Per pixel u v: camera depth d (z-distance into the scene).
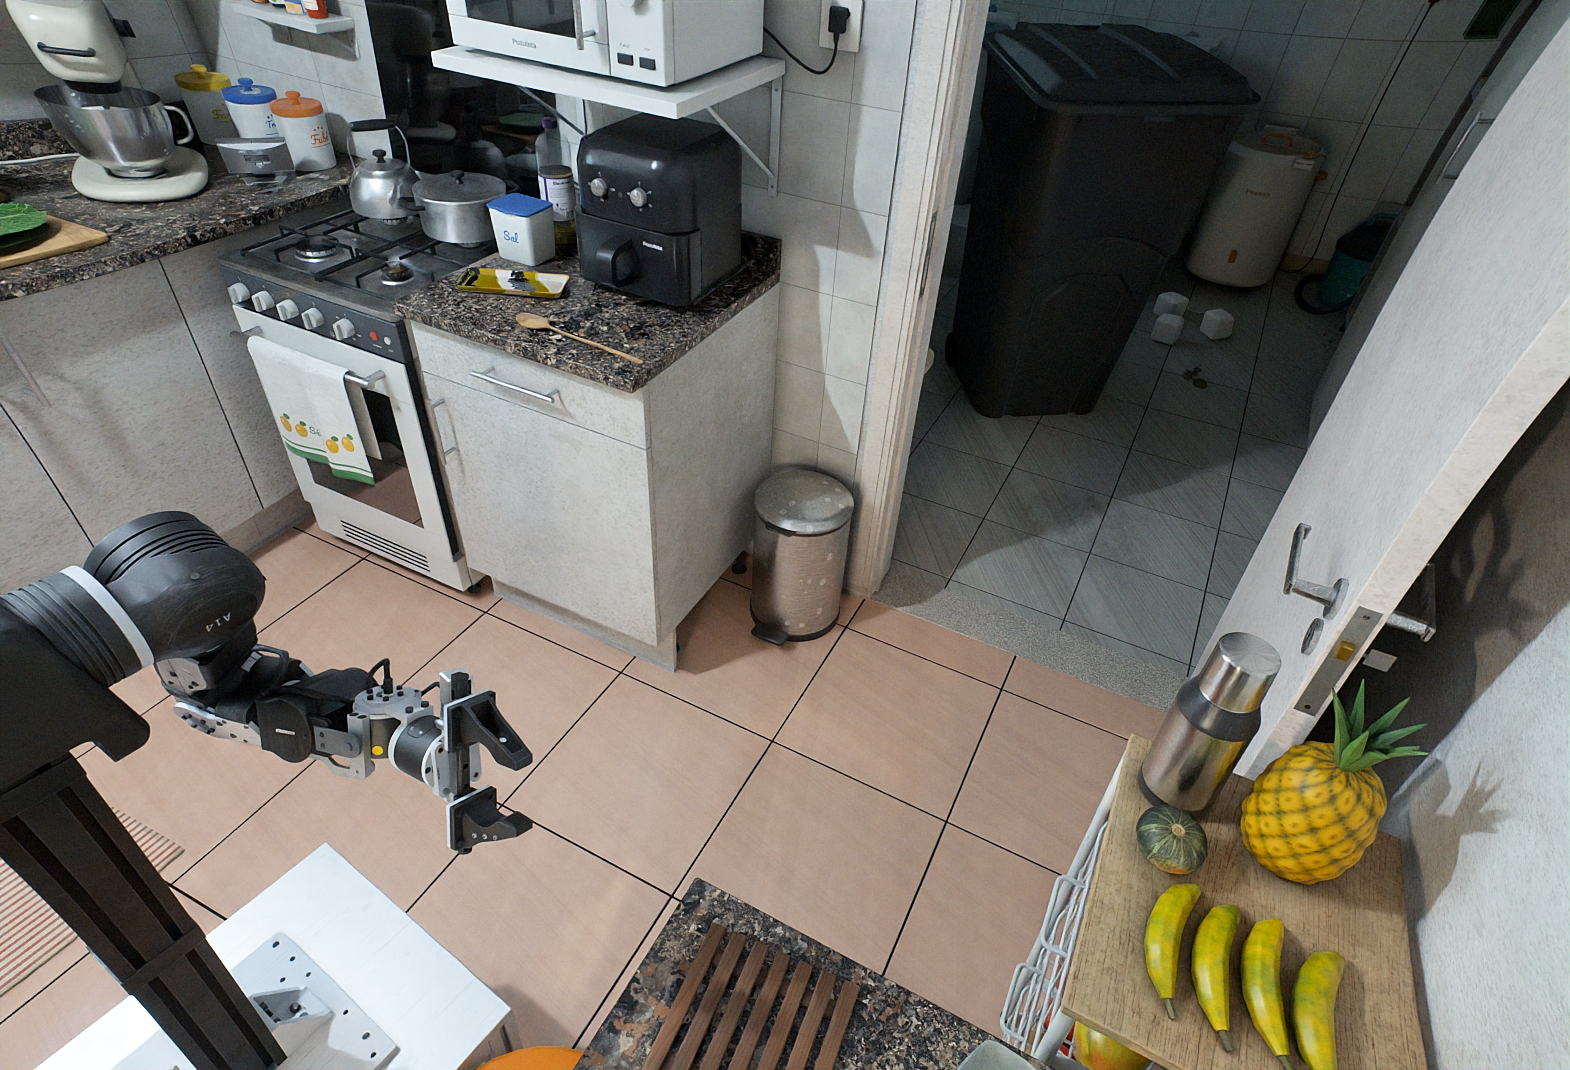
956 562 2.650
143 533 0.753
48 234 1.913
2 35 2.197
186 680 0.869
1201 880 0.998
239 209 2.131
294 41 2.347
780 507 2.151
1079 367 3.165
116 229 1.995
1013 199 2.757
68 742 0.708
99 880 0.815
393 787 1.970
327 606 2.386
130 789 1.943
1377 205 4.238
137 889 0.861
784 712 2.179
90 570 0.751
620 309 1.843
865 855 1.896
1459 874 0.941
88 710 0.709
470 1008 1.184
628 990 0.934
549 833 1.901
